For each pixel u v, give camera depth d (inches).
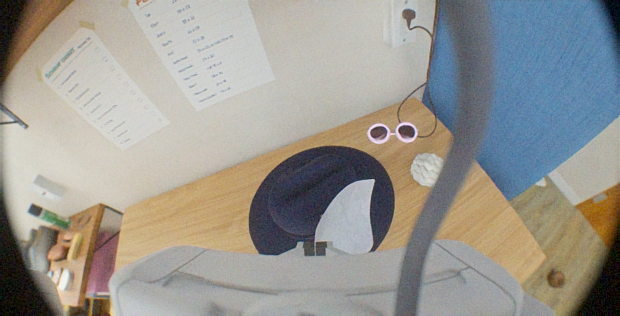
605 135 16.89
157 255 3.02
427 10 15.99
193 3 10.24
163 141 17.25
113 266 21.59
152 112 14.59
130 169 17.86
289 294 2.01
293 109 20.41
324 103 21.20
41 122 9.09
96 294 18.36
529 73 9.52
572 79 6.41
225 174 21.56
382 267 3.30
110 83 11.02
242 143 21.45
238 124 19.37
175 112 15.65
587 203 21.57
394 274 2.96
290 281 3.01
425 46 19.45
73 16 6.55
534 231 26.89
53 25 5.99
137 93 12.77
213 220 17.88
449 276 2.57
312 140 22.34
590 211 20.65
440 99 21.94
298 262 3.78
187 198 20.21
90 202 18.63
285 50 15.46
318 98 20.42
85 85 9.91
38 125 9.02
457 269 2.60
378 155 19.35
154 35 10.51
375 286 2.72
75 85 9.40
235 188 20.06
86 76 9.55
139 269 2.26
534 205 30.34
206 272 3.00
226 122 18.66
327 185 13.23
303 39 15.23
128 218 19.41
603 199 17.58
